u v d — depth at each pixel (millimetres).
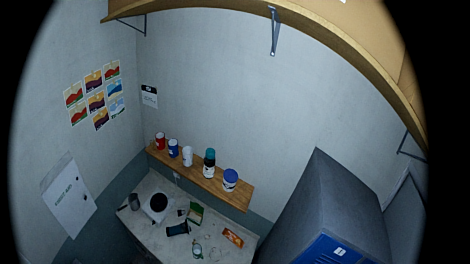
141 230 1204
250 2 326
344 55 353
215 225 1370
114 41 694
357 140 543
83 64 546
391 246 385
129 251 1634
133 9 441
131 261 1719
